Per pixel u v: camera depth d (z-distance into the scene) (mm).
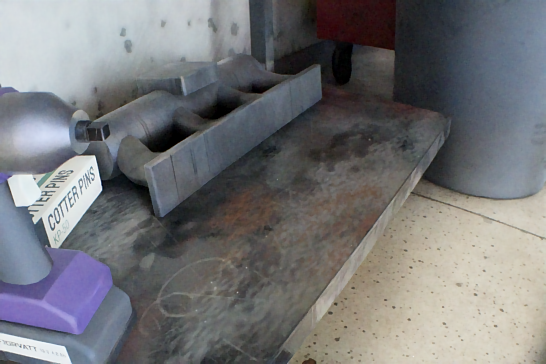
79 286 361
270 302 432
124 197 594
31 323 359
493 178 876
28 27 727
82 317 353
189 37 1055
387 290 733
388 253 801
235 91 714
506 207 888
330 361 640
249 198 566
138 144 585
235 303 435
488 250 788
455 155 887
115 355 390
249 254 486
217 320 421
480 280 731
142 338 413
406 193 601
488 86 757
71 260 373
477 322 664
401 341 653
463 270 753
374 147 653
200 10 1045
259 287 448
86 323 360
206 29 1090
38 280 357
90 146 589
